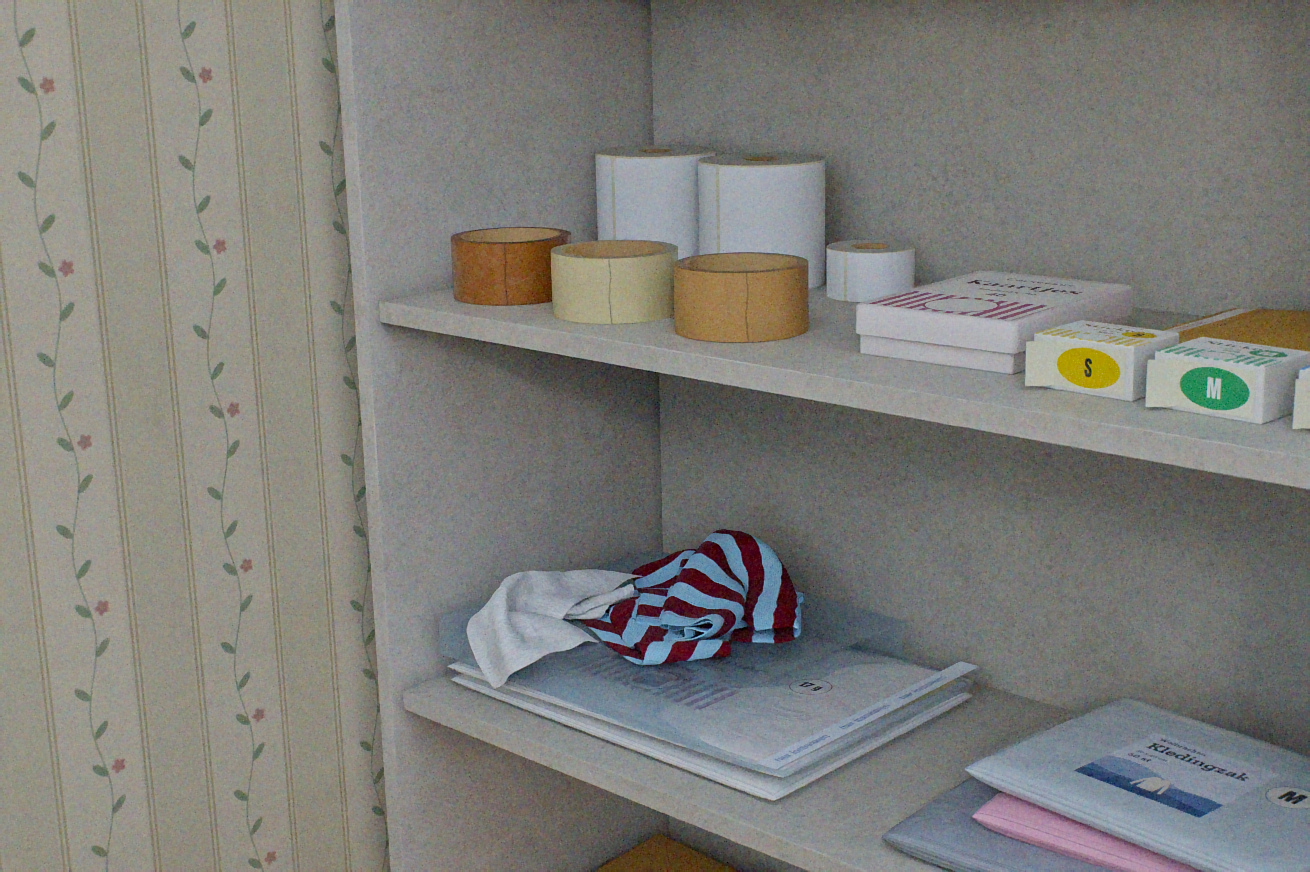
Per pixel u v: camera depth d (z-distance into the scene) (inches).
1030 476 58.30
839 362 47.93
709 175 58.17
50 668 54.54
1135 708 53.12
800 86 61.53
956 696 59.36
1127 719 52.33
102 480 54.82
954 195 58.16
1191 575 55.03
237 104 56.20
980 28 56.29
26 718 54.22
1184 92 52.10
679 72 65.14
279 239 58.11
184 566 57.43
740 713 56.74
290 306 58.83
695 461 68.45
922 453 61.07
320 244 59.31
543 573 62.10
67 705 55.16
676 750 55.61
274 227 57.90
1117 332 44.25
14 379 52.24
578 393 65.86
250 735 60.36
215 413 57.38
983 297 49.13
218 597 58.56
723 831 52.36
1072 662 58.61
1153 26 52.35
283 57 57.15
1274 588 53.24
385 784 62.87
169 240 55.21
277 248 58.11
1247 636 54.15
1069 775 48.60
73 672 55.13
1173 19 51.89
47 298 52.59
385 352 59.07
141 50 53.53
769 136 62.88
